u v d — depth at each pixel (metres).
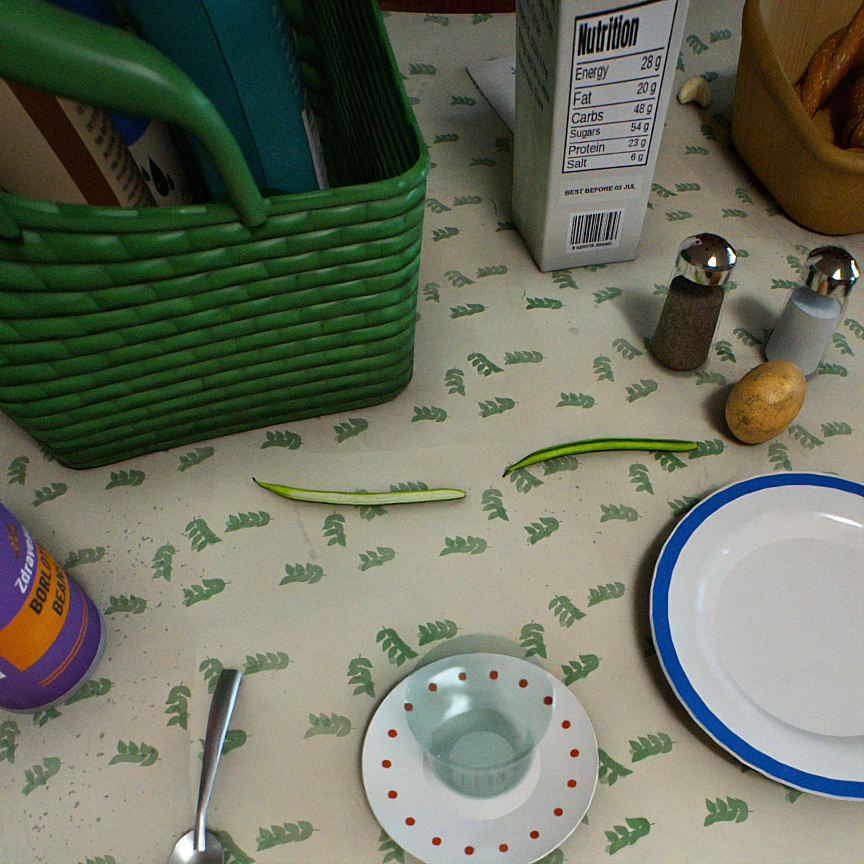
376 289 0.334
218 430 0.396
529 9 0.368
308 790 0.338
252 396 0.379
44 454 0.395
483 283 0.466
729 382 0.449
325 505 0.394
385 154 0.359
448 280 0.465
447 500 0.401
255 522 0.387
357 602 0.375
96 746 0.337
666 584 0.370
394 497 0.390
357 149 0.440
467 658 0.354
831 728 0.362
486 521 0.398
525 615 0.379
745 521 0.389
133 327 0.307
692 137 0.555
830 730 0.362
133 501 0.387
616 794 0.348
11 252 0.268
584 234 0.451
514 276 0.471
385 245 0.310
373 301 0.341
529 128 0.405
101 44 0.223
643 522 0.406
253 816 0.332
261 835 0.329
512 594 0.383
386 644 0.367
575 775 0.339
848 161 0.454
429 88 0.550
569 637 0.377
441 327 0.448
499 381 0.435
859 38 0.519
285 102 0.340
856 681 0.373
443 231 0.485
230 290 0.307
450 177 0.511
